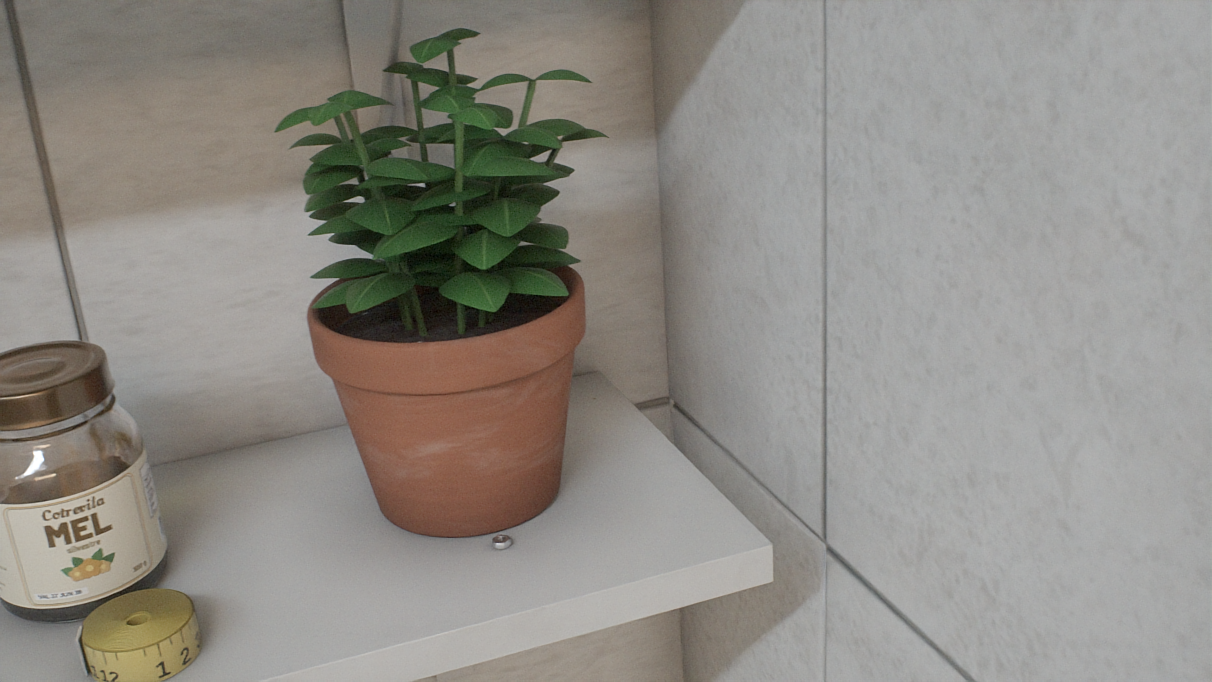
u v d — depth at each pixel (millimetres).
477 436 517
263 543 551
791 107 523
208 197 595
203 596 515
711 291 637
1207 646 354
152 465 628
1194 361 339
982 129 407
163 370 614
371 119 606
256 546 549
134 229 588
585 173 659
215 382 626
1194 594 356
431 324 542
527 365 508
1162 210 340
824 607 588
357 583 517
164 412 621
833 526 560
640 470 590
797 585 609
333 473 606
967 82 409
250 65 582
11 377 486
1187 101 324
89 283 588
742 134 570
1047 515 413
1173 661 369
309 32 586
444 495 531
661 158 664
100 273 589
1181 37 321
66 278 585
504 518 543
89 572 493
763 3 528
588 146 654
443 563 527
